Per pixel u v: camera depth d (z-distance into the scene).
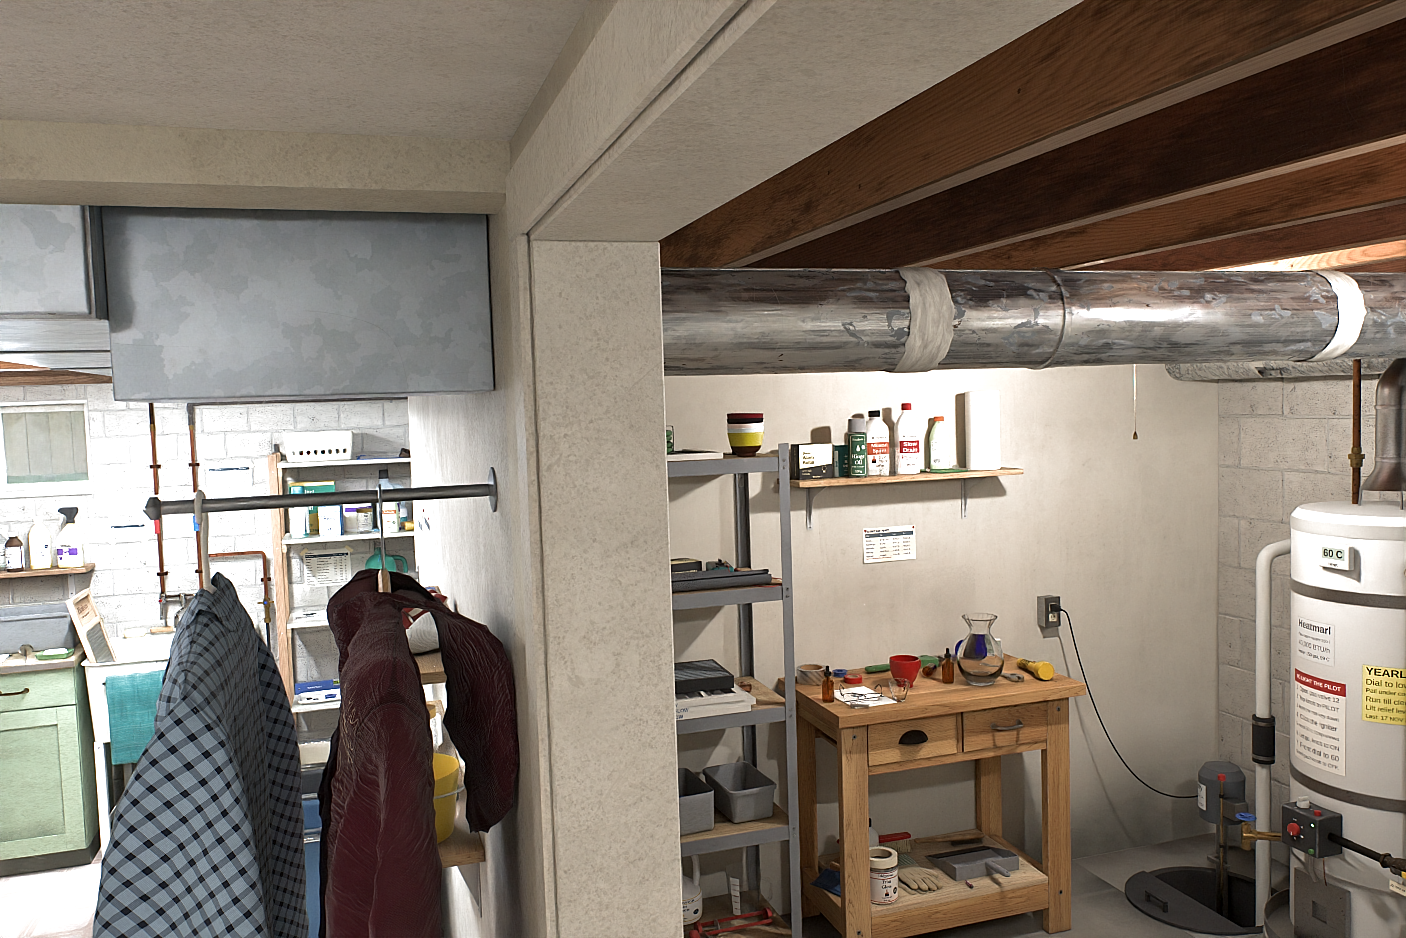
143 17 0.694
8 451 7.978
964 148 1.332
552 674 0.986
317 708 4.840
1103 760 4.218
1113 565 4.185
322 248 1.187
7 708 4.272
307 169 0.993
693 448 3.636
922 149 1.429
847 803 3.369
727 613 3.704
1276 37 0.881
